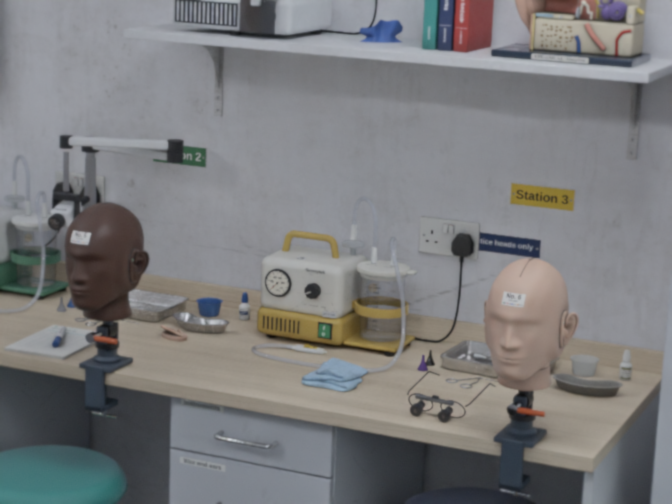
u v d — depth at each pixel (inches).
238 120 155.09
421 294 150.89
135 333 147.92
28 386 155.91
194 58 155.72
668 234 140.40
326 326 144.40
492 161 145.58
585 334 145.19
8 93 165.08
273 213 155.50
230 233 157.82
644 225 141.10
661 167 139.52
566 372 141.31
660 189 139.93
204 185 157.95
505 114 144.25
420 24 145.84
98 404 136.68
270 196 155.28
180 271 160.92
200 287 158.84
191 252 160.00
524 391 122.87
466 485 152.80
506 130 144.50
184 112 157.29
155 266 161.98
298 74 151.63
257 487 134.53
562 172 143.16
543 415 120.02
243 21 141.27
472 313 149.20
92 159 157.52
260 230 156.42
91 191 158.20
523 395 122.75
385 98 148.57
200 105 156.44
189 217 159.32
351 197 151.87
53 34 161.57
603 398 134.54
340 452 132.69
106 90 160.35
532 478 149.95
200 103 156.39
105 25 158.97
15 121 165.39
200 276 160.11
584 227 143.32
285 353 143.60
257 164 155.18
